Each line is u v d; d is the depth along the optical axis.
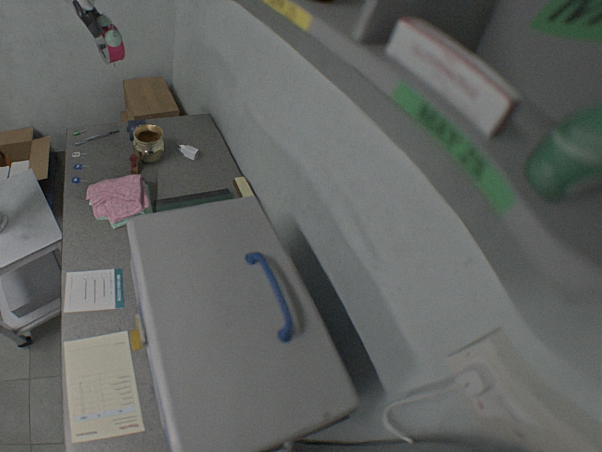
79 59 1.708
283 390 0.346
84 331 0.647
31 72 1.706
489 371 0.214
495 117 0.141
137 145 0.975
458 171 0.312
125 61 1.774
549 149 0.107
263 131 0.832
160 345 0.390
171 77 1.914
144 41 1.701
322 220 0.615
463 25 0.229
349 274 0.541
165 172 0.997
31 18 1.481
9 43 1.552
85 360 0.603
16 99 1.817
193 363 0.374
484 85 0.146
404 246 0.409
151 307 0.427
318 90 0.576
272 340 0.393
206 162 1.032
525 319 0.204
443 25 0.228
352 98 0.488
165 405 0.341
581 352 0.173
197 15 1.252
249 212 0.548
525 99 0.200
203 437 0.311
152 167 1.012
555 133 0.104
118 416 0.528
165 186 0.954
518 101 0.130
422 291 0.374
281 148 0.749
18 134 1.918
